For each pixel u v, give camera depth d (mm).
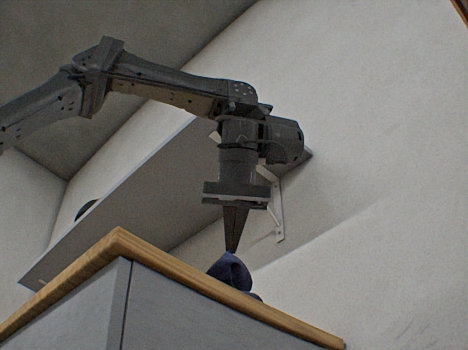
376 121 1037
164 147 1119
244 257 1127
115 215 1291
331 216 985
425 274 731
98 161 2563
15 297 2141
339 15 1432
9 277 2179
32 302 660
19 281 1567
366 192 945
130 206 1264
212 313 594
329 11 1497
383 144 981
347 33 1336
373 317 762
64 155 2724
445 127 868
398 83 1046
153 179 1193
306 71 1390
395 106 1014
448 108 886
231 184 687
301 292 926
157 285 550
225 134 712
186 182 1202
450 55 956
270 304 971
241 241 1172
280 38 1657
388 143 971
